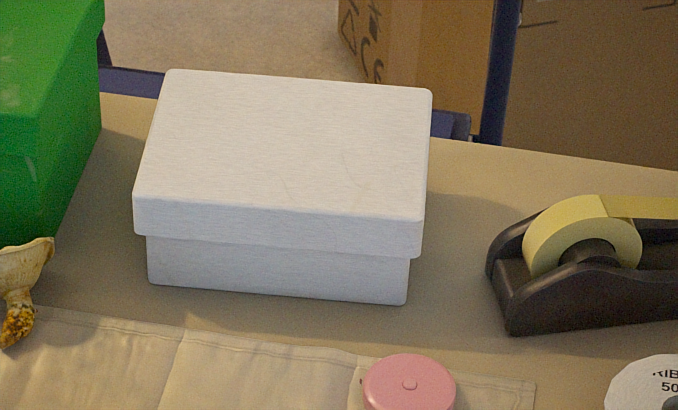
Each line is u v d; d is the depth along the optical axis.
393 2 2.063
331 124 0.935
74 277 0.937
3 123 0.874
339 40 2.340
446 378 0.868
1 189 0.915
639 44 1.836
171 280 0.930
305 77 2.269
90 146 1.017
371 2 2.151
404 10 2.027
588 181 1.018
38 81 0.891
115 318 0.912
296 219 0.882
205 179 0.894
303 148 0.917
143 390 0.871
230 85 0.960
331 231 0.886
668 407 0.826
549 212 0.897
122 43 2.318
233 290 0.930
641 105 1.903
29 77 0.894
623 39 1.823
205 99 0.949
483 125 1.443
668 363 0.838
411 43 2.025
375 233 0.884
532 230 0.903
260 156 0.910
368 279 0.915
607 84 1.862
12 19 0.936
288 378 0.881
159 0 2.404
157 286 0.934
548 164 1.030
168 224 0.893
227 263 0.917
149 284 0.935
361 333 0.911
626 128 1.921
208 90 0.955
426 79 1.996
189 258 0.917
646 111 1.913
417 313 0.924
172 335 0.903
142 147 1.029
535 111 1.853
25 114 0.869
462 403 0.872
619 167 1.031
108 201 0.988
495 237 0.975
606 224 0.889
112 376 0.878
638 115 1.913
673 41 1.850
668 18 1.824
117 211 0.982
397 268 0.907
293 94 0.955
